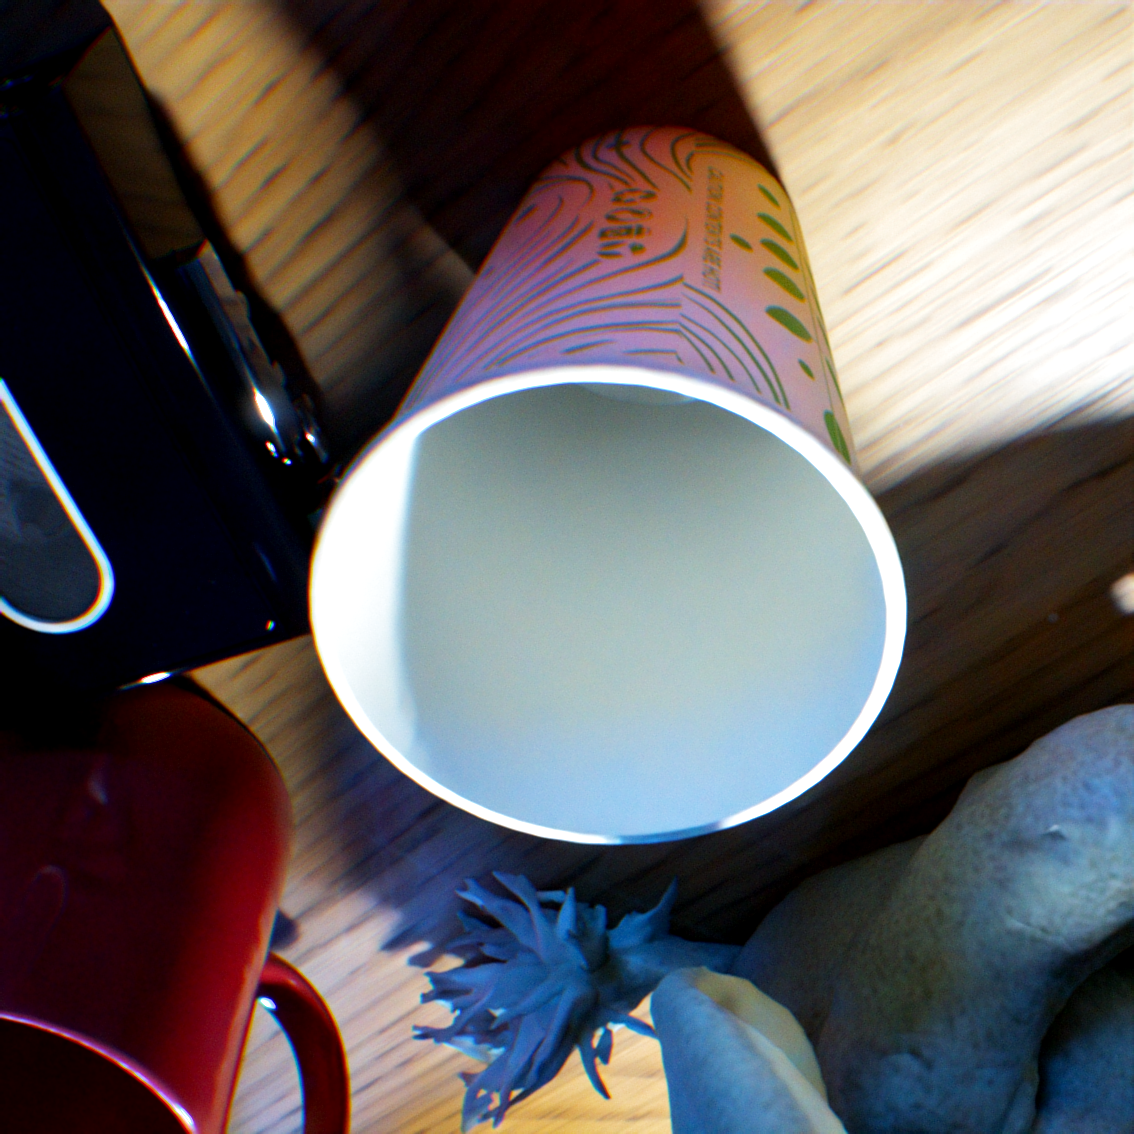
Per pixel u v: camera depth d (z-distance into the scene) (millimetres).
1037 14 299
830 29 298
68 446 302
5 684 336
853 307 336
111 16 277
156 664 337
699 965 435
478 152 306
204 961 348
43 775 346
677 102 304
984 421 356
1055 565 381
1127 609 390
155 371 295
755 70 302
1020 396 353
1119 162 320
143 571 322
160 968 335
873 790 419
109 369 293
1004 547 377
